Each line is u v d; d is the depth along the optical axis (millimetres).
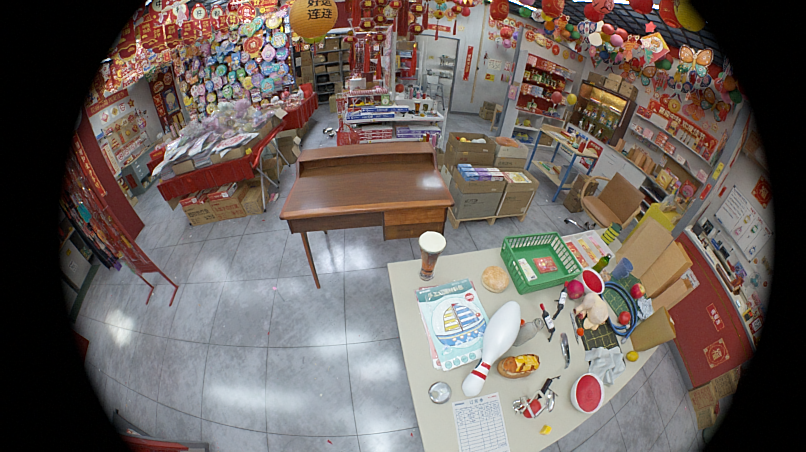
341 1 2732
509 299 745
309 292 1499
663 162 1964
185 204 1616
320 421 883
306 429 829
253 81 2545
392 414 974
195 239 1710
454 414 467
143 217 1857
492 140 1883
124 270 1132
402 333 641
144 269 959
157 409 476
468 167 1832
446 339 618
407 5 1466
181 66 1616
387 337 1324
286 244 1807
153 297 1097
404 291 751
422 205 1105
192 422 576
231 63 2151
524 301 739
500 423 441
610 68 2381
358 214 1113
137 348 695
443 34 3751
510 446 386
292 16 927
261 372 1014
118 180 1690
